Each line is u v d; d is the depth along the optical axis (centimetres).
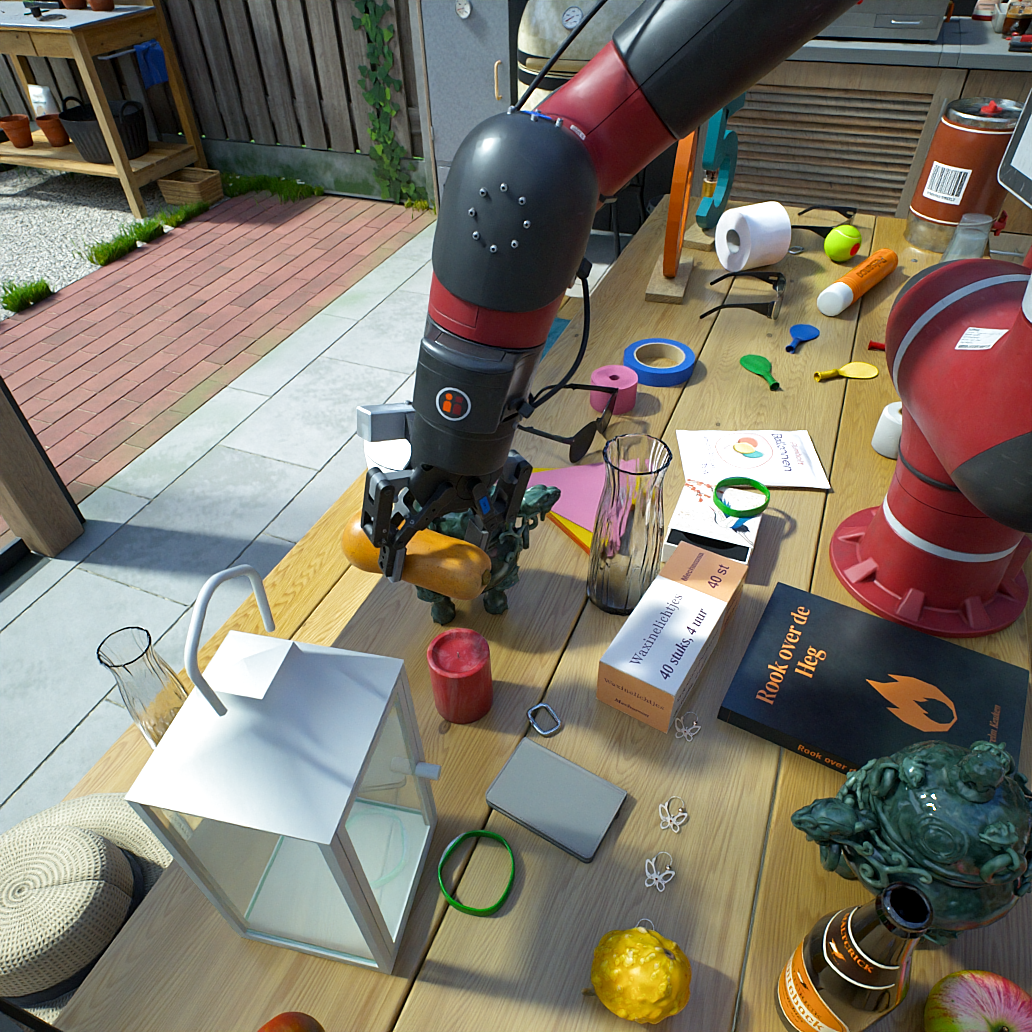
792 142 253.7
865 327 129.2
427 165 373.5
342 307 309.0
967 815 48.4
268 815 41.8
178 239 368.6
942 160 141.3
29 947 78.6
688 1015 55.3
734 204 172.9
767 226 139.1
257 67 377.0
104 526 213.1
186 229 378.1
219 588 193.9
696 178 272.4
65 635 183.8
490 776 69.8
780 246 141.5
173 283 331.4
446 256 44.6
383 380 266.1
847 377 120.4
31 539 200.9
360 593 127.6
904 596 81.7
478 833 65.0
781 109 248.4
